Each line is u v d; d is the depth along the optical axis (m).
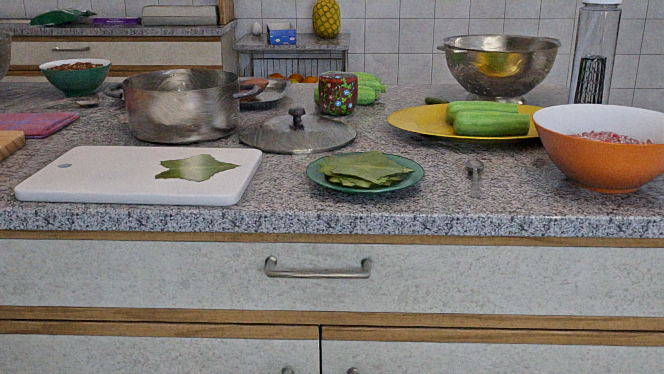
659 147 0.788
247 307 0.892
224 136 1.116
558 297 0.868
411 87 1.498
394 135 1.130
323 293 0.880
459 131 1.092
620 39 2.807
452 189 0.884
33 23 2.583
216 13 2.616
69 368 0.940
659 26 2.782
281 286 0.879
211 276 0.877
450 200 0.847
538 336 0.890
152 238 0.860
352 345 0.907
